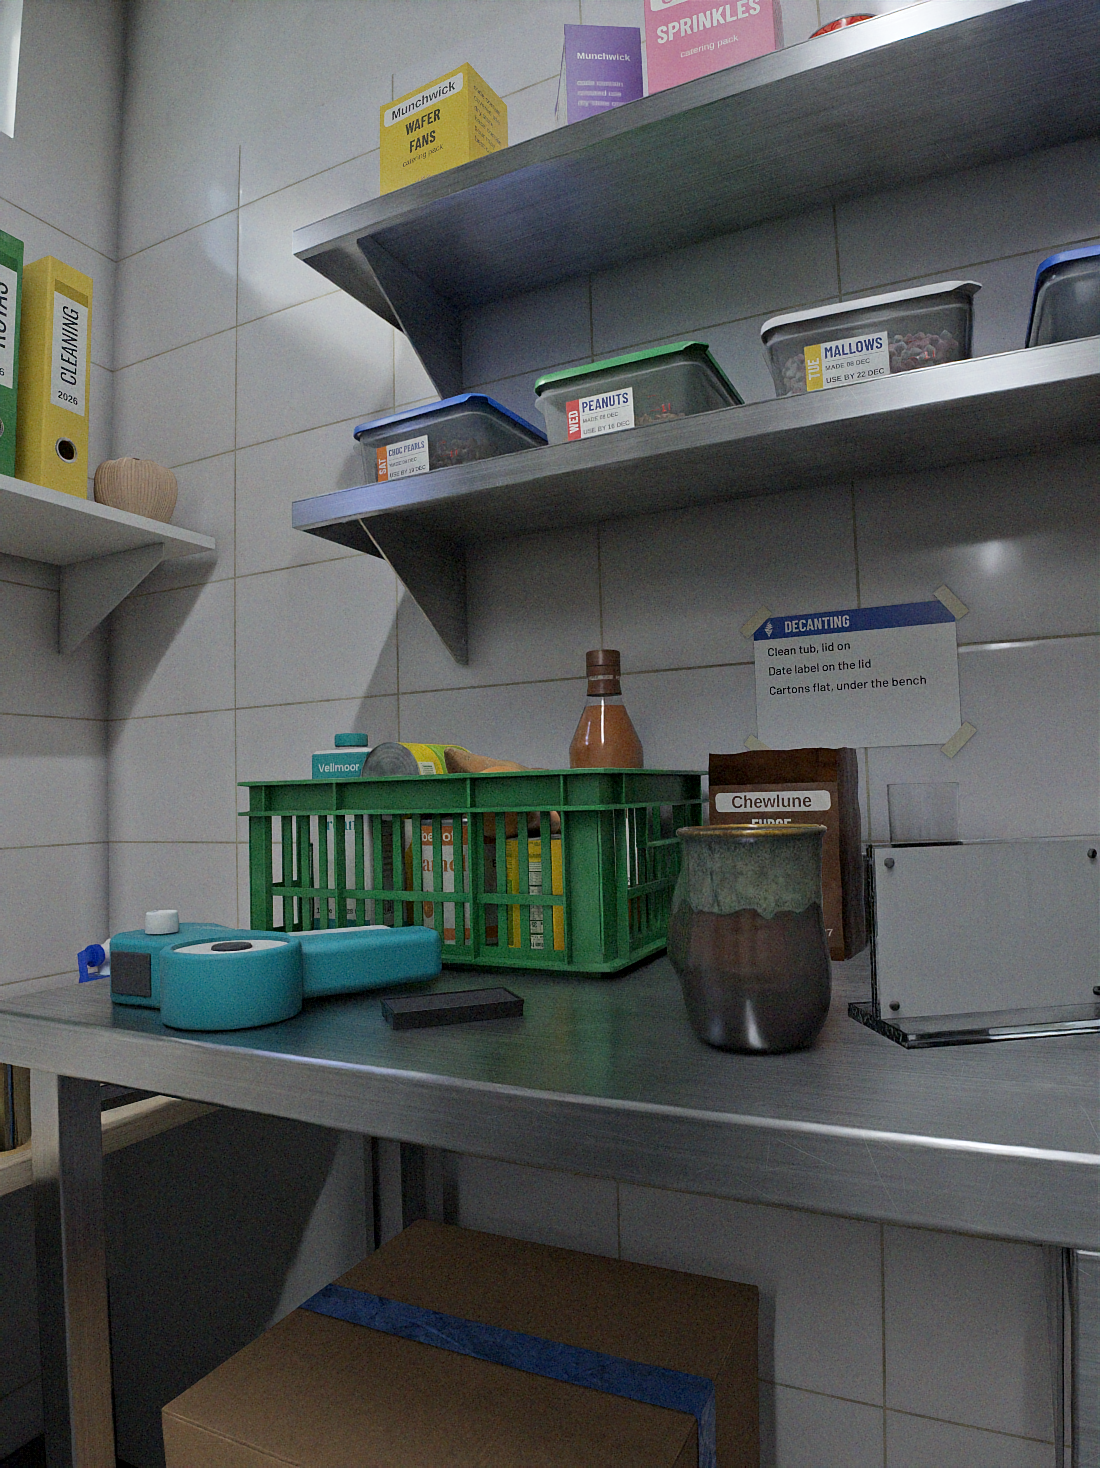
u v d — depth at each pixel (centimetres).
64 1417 66.3
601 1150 44.4
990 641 91.2
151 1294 135.8
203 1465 68.7
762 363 102.7
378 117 129.1
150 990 65.7
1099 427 83.2
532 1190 111.7
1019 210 91.0
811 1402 95.8
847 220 98.9
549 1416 69.4
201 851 138.7
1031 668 89.5
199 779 139.4
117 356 152.4
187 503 143.0
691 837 52.7
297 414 133.4
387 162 106.7
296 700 131.3
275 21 139.5
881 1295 93.2
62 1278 66.7
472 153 101.0
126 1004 67.3
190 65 148.0
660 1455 64.7
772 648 101.0
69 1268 66.9
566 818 74.4
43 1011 65.5
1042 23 73.8
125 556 135.5
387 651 124.4
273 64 139.2
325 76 134.1
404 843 97.3
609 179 94.7
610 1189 107.2
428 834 86.5
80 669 145.2
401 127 105.8
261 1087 54.2
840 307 77.8
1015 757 89.8
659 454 81.4
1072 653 87.9
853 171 93.8
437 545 113.3
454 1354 77.9
